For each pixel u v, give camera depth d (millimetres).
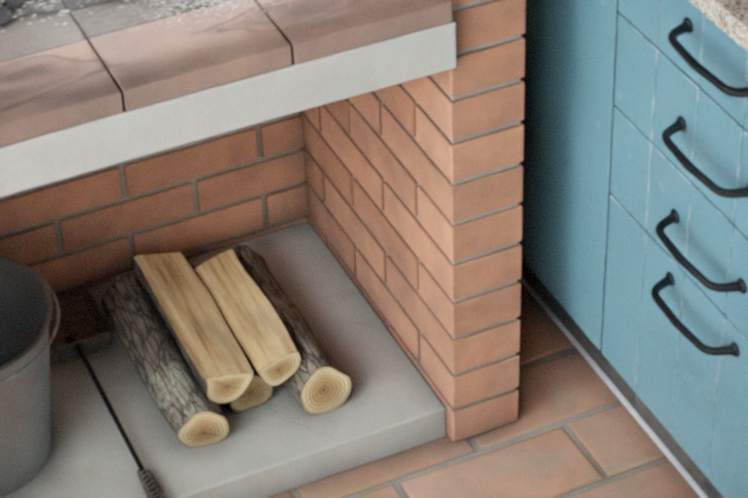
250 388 3024
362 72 2570
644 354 2854
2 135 2392
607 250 2871
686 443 2808
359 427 3014
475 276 2885
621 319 2892
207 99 2490
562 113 2878
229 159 3267
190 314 3073
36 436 2899
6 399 2791
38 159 2431
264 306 3082
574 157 2884
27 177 2439
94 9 2583
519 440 3074
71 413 3053
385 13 2553
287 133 3288
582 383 3165
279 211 3372
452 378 2986
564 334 3258
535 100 2950
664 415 2849
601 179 2823
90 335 3187
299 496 2994
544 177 2999
